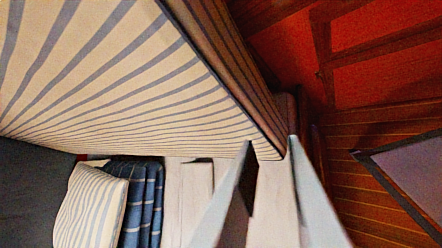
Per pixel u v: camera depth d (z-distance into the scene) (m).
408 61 0.375
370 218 0.754
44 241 1.337
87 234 0.604
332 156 0.852
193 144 0.409
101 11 0.141
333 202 0.760
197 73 0.182
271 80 0.441
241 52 0.227
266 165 0.475
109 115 0.348
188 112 0.256
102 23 0.150
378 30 0.280
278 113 0.353
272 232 0.444
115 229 0.593
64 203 0.821
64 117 0.441
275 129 0.324
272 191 0.457
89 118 0.403
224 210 0.050
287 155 0.451
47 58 0.217
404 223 0.705
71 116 0.422
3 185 1.221
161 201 0.738
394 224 0.717
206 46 0.166
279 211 0.442
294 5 0.220
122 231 0.647
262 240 0.455
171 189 0.730
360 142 0.799
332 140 0.860
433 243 0.669
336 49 0.319
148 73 0.194
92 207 0.623
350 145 0.817
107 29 0.154
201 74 0.183
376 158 0.274
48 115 0.456
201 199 0.561
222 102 0.221
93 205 0.625
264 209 0.463
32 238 1.294
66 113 0.407
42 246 1.330
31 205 1.291
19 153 1.269
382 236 0.732
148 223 0.682
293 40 0.309
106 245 0.582
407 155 0.258
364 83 0.475
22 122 0.618
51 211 1.362
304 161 0.059
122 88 0.237
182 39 0.154
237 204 0.060
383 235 0.731
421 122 0.712
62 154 1.420
